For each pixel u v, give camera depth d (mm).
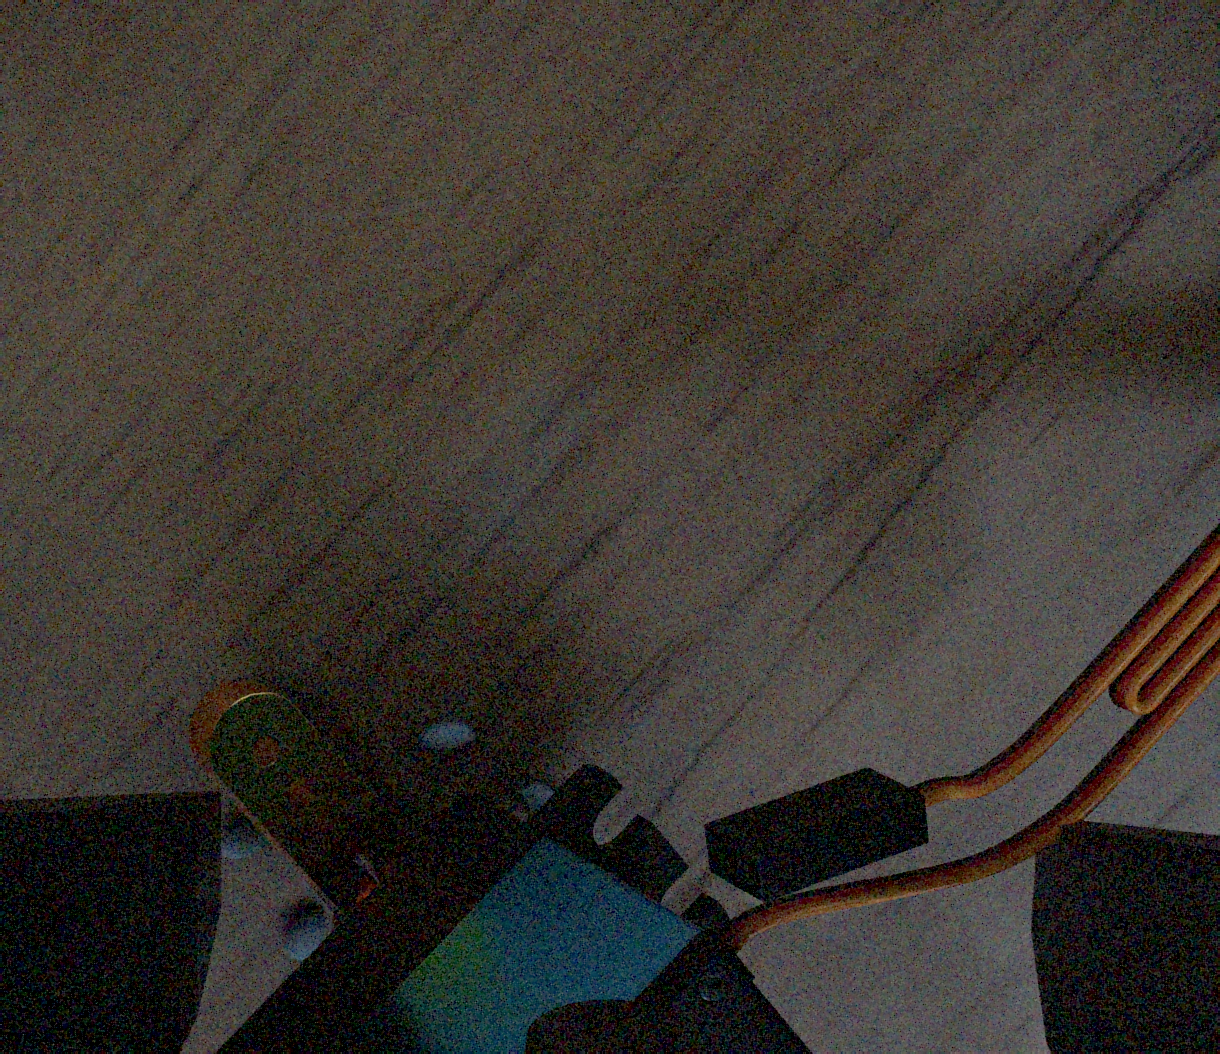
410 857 292
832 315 283
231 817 304
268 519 289
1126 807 313
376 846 297
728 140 274
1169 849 246
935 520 295
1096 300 285
